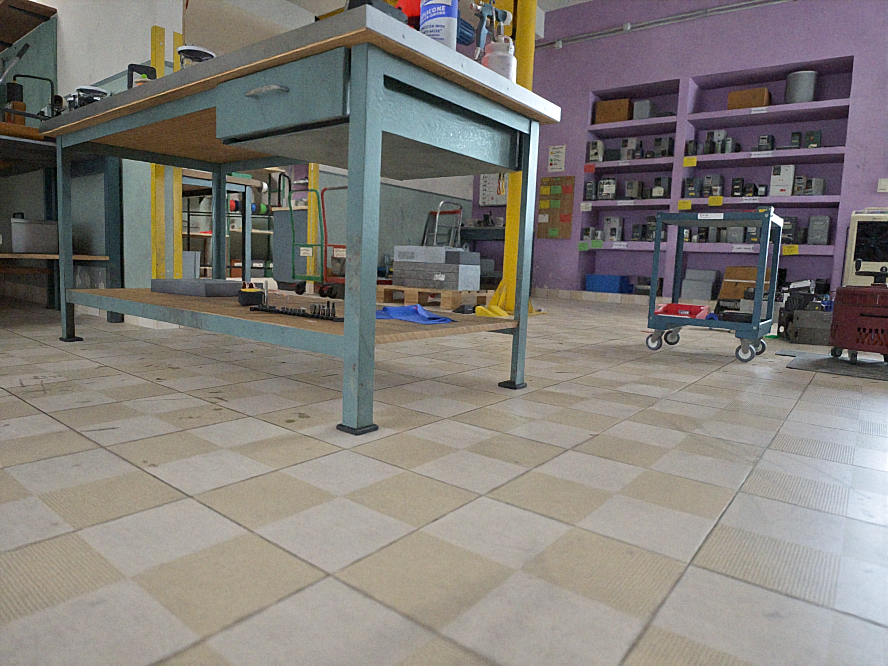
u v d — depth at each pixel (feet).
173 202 8.336
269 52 3.807
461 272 14.535
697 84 19.323
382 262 20.402
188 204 21.629
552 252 22.195
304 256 18.372
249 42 25.990
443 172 5.500
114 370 5.373
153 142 6.893
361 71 3.495
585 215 21.640
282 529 2.394
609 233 21.696
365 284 3.662
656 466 3.379
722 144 18.521
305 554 2.200
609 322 12.688
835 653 1.712
